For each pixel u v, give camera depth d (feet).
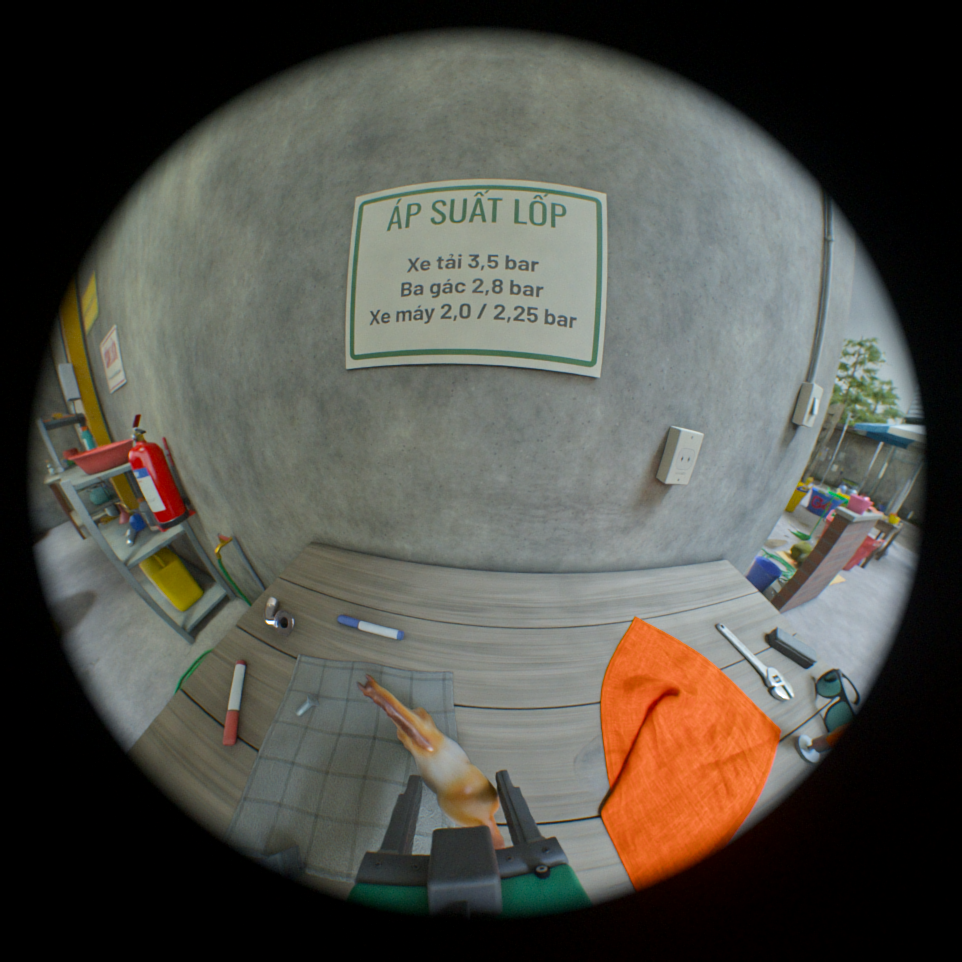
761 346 0.807
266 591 1.158
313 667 0.801
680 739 0.445
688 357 0.966
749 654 0.661
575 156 0.541
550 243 0.809
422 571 1.629
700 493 1.315
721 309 0.790
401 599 1.363
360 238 0.826
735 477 1.226
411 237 0.834
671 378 1.039
